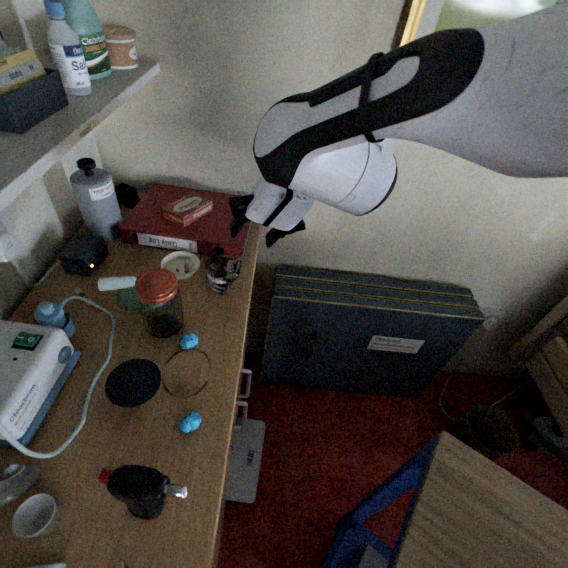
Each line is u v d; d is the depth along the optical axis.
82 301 0.739
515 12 0.733
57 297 0.738
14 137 0.454
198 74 0.846
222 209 0.972
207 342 0.704
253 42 0.795
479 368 1.721
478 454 0.613
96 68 0.632
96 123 0.541
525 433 1.520
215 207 0.975
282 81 0.851
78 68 0.551
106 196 0.805
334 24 0.766
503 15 0.738
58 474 0.509
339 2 0.738
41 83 0.483
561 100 0.194
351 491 1.304
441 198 1.066
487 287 1.334
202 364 0.667
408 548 0.502
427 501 0.549
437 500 0.552
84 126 0.509
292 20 0.763
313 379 1.519
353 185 0.392
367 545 0.987
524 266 1.251
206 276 0.837
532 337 1.367
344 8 0.745
